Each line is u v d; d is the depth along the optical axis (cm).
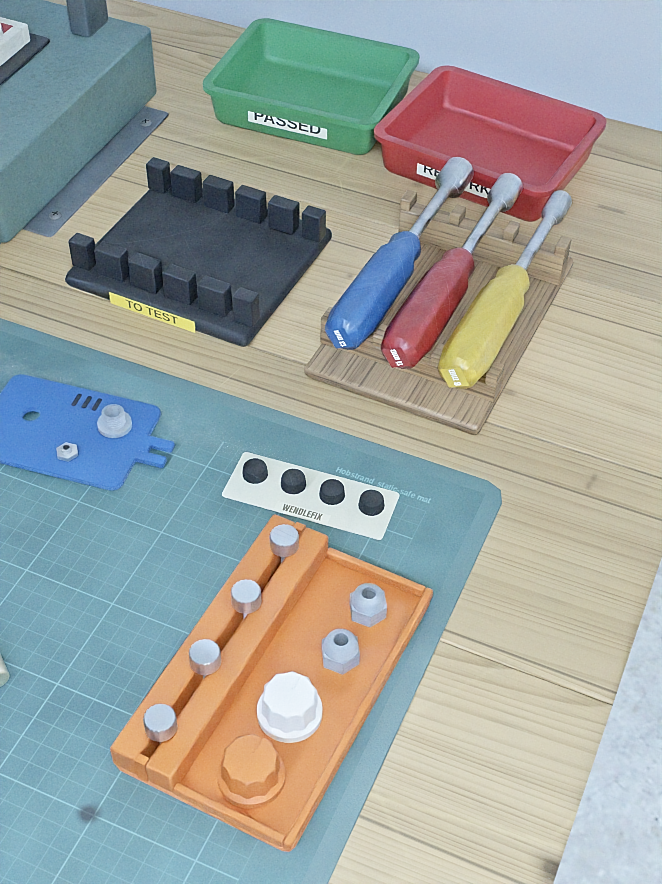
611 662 61.0
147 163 82.9
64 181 85.3
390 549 65.1
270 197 85.6
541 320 77.1
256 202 80.8
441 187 80.7
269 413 71.6
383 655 60.3
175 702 56.8
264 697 56.7
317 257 81.4
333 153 89.3
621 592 63.8
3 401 71.0
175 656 58.3
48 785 55.8
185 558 64.5
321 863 53.6
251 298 74.0
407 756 57.4
